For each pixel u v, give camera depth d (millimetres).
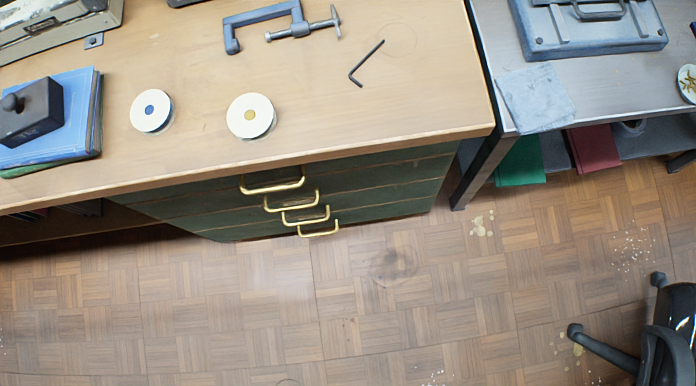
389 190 1101
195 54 732
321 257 1543
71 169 702
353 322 1486
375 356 1457
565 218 1515
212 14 748
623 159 1289
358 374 1447
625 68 783
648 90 770
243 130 670
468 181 1221
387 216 1427
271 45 725
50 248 1617
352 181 977
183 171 686
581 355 1405
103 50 751
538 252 1496
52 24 695
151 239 1597
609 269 1462
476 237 1523
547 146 1315
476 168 1106
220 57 727
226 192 923
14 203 697
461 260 1509
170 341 1508
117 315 1540
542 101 769
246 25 738
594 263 1472
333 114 690
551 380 1394
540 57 777
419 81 693
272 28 732
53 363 1510
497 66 798
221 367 1478
